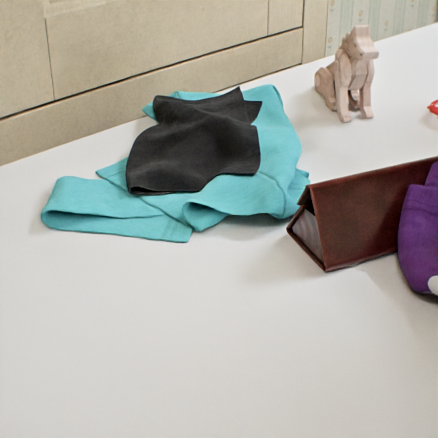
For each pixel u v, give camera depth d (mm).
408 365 486
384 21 2087
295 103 877
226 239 621
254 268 584
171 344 507
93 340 510
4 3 741
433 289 526
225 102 820
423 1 2189
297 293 556
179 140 731
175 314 535
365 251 585
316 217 571
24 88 800
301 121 831
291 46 1083
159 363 490
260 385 472
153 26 891
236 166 690
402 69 983
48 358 493
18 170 732
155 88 933
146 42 894
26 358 493
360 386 470
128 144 781
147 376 479
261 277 574
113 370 484
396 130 811
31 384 472
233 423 443
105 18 838
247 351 500
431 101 885
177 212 648
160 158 719
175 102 781
